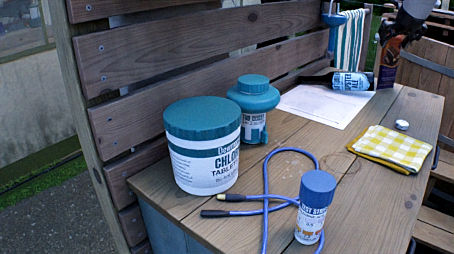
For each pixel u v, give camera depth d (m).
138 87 0.572
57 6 0.351
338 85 0.798
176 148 0.417
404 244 0.343
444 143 1.351
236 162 0.457
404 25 0.661
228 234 0.381
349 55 1.353
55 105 1.887
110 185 0.472
